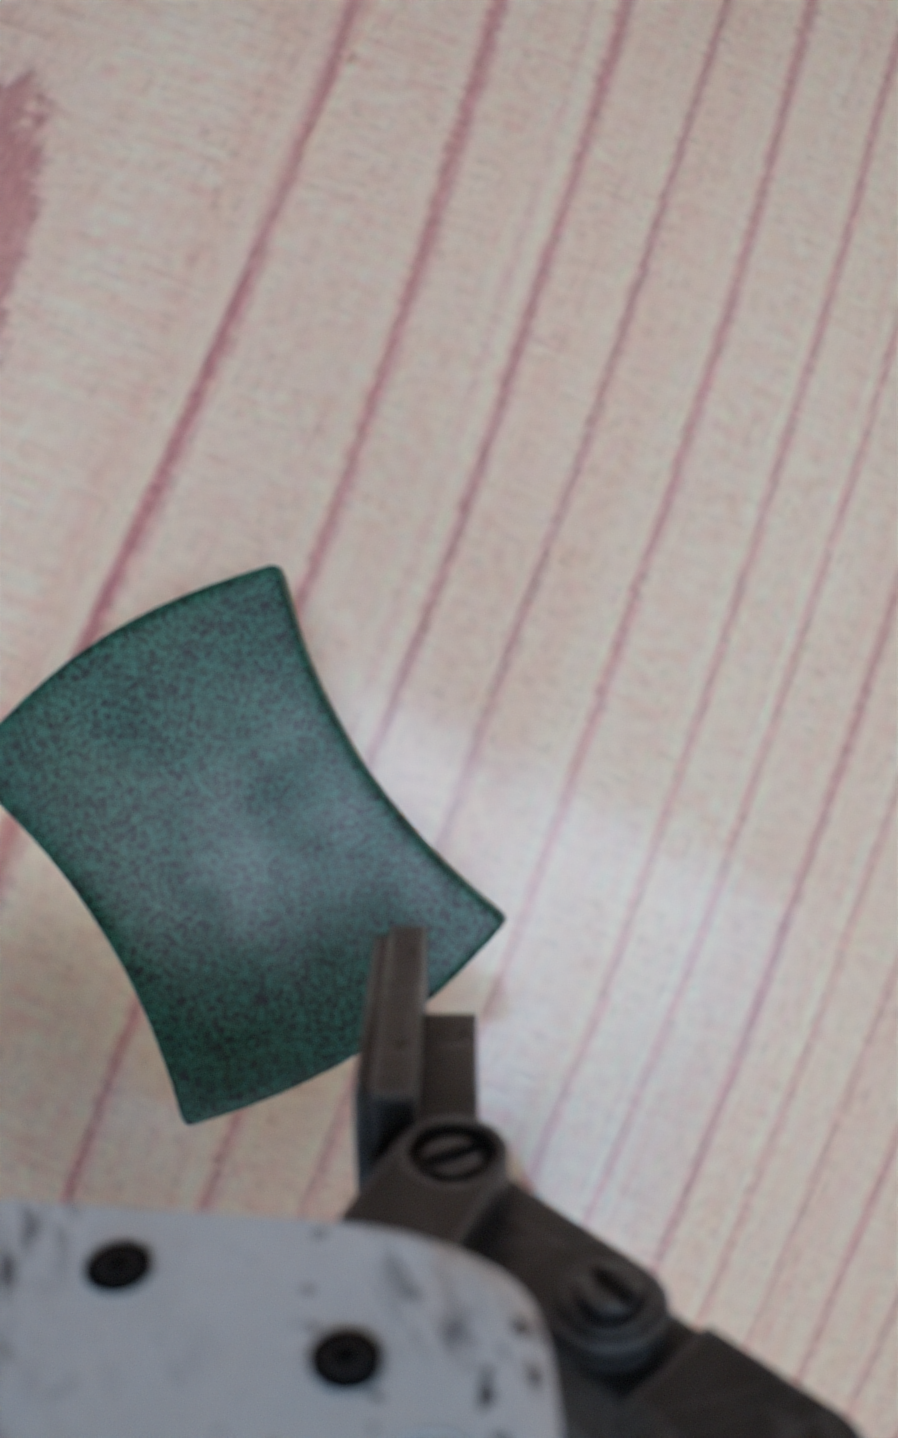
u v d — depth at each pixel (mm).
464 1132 119
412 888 202
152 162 239
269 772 203
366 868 202
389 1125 121
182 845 201
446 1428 69
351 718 232
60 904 226
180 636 204
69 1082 224
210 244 238
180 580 232
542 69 245
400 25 244
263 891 201
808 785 235
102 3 242
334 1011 200
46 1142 223
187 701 203
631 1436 94
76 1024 225
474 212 241
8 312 235
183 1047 199
